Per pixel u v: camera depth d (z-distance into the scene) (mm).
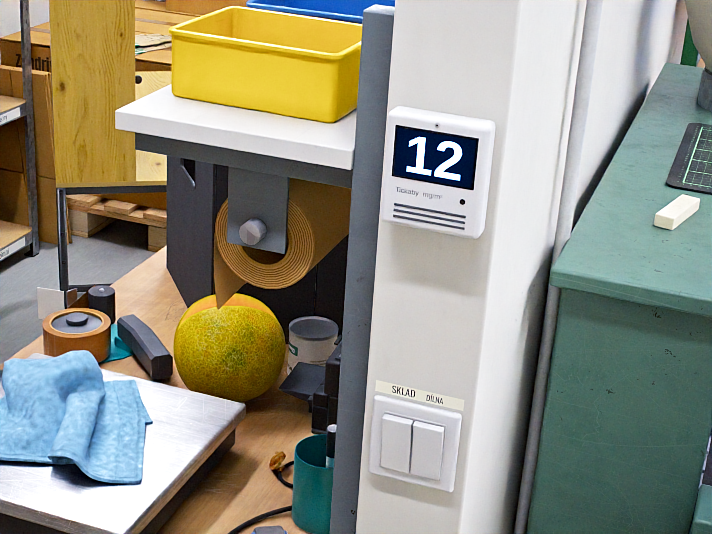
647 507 1268
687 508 1253
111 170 2815
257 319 1658
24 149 4177
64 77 2702
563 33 1122
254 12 1228
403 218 984
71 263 4205
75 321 1783
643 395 1224
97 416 1515
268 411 1706
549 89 1107
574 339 1228
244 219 1139
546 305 1297
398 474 1095
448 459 1071
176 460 1453
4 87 4075
